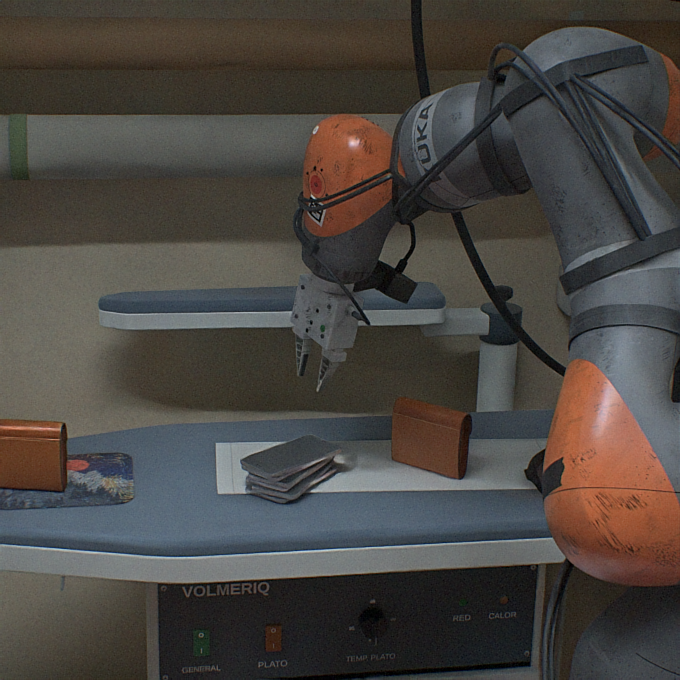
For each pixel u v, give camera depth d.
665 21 2.160
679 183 2.319
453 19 2.170
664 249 1.332
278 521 1.817
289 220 2.233
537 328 2.364
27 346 2.233
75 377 2.262
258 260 2.247
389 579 1.949
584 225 1.365
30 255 2.185
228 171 2.086
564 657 2.590
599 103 1.363
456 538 1.819
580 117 1.357
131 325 2.126
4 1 2.056
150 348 2.266
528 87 1.376
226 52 2.038
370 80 2.180
